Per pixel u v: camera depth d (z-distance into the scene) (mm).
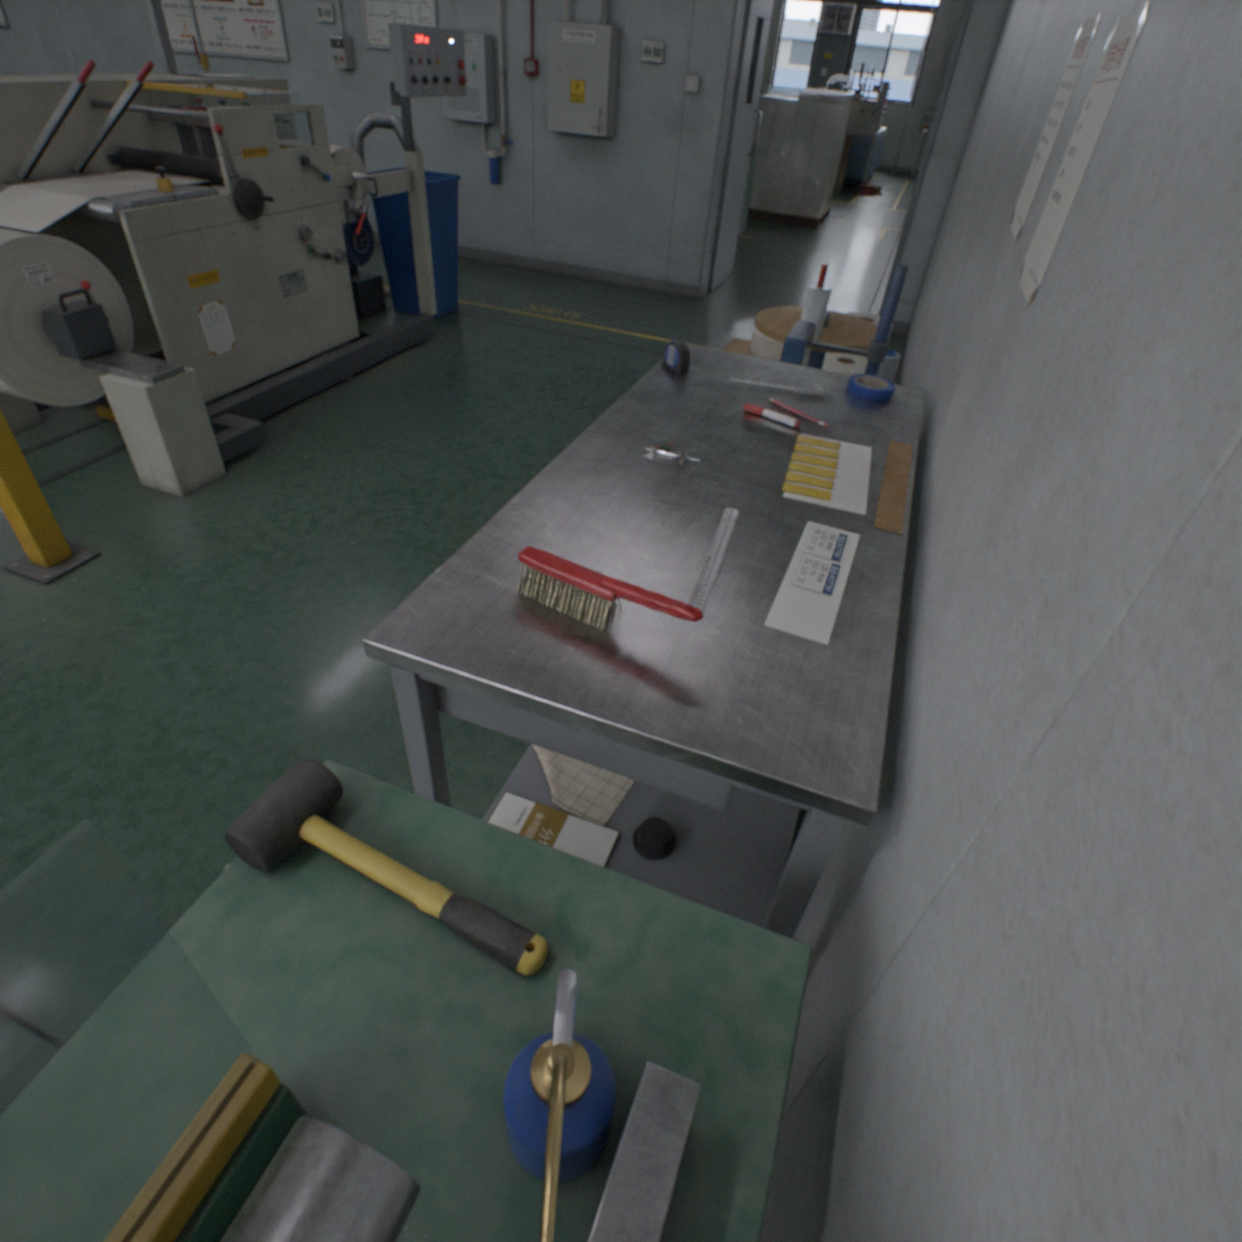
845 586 1080
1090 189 738
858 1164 551
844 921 918
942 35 12700
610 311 5050
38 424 3113
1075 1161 277
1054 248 836
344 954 608
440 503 2820
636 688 876
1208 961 238
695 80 4619
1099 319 578
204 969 590
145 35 5790
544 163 5283
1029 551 589
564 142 5150
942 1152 404
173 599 2246
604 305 5158
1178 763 290
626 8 4549
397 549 2550
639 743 830
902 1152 466
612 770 977
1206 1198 207
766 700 875
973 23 4006
